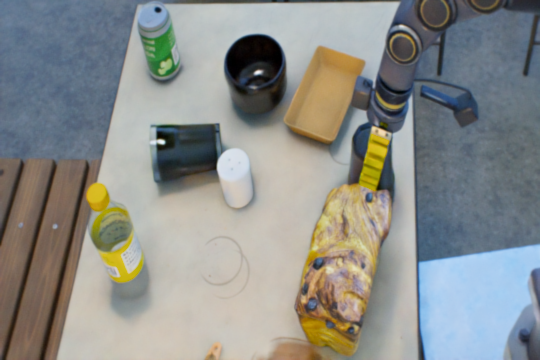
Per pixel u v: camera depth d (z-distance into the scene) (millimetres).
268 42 1350
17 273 1587
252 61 1385
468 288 1282
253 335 1147
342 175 1278
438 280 1295
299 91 1345
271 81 1284
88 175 1698
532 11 708
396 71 821
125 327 1177
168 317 1178
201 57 1449
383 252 1196
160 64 1386
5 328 1524
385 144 885
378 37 1427
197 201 1282
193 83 1417
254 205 1266
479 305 1264
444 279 1295
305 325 1072
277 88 1301
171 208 1280
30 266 1618
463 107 850
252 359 1128
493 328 1241
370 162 894
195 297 1190
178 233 1253
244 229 1244
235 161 1227
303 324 1070
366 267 1036
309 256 1057
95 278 1226
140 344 1159
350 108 1349
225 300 1182
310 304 1023
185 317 1175
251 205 1266
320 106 1355
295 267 1199
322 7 1483
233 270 1208
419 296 1157
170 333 1163
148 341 1160
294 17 1477
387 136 872
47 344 1521
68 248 1621
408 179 1260
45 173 1713
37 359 1483
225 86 1405
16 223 1651
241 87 1286
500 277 1286
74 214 1653
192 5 1523
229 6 1511
